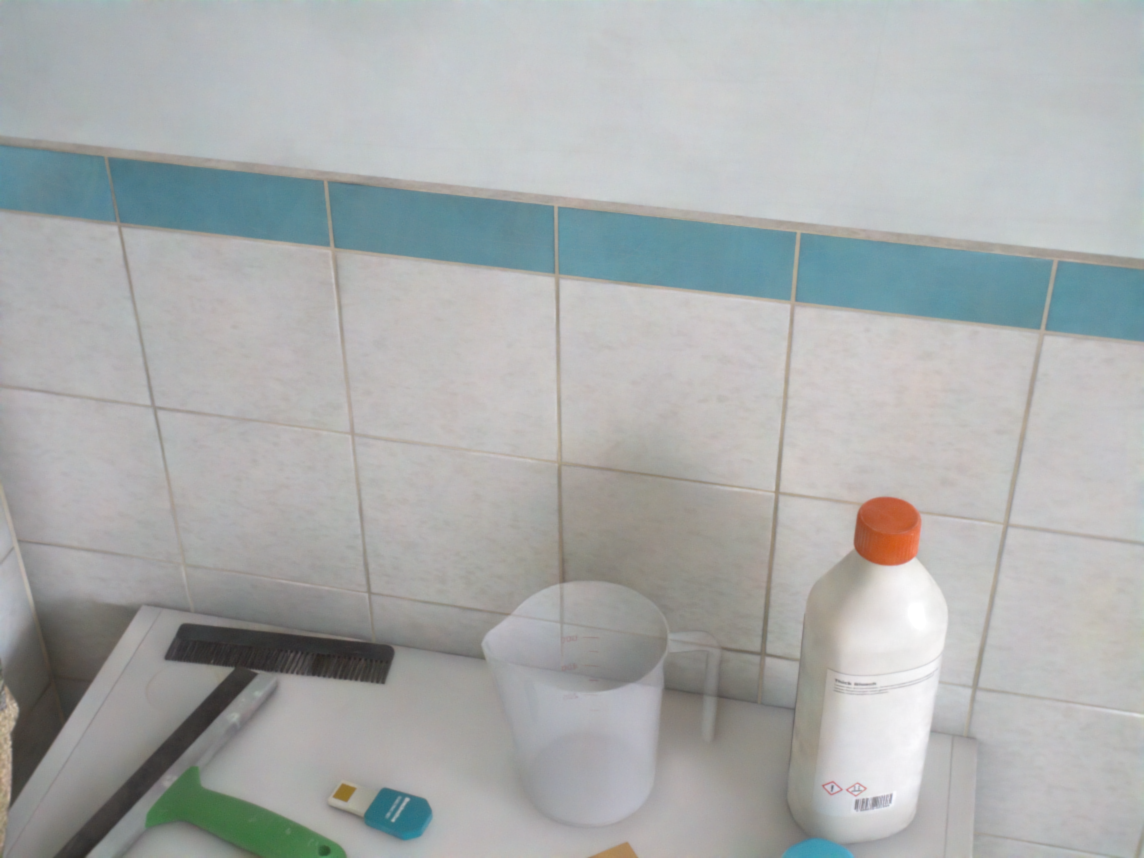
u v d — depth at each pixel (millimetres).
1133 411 1045
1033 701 1203
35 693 1408
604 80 1007
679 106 1006
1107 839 1267
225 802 1160
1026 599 1150
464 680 1285
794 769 1149
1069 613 1149
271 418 1210
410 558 1260
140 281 1163
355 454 1214
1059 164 973
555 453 1169
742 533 1173
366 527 1251
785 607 1204
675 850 1154
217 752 1228
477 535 1231
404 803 1176
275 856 1132
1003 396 1060
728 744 1231
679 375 1107
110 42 1070
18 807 1188
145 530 1307
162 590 1343
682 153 1024
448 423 1175
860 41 957
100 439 1260
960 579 1153
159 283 1160
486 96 1032
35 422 1265
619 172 1042
